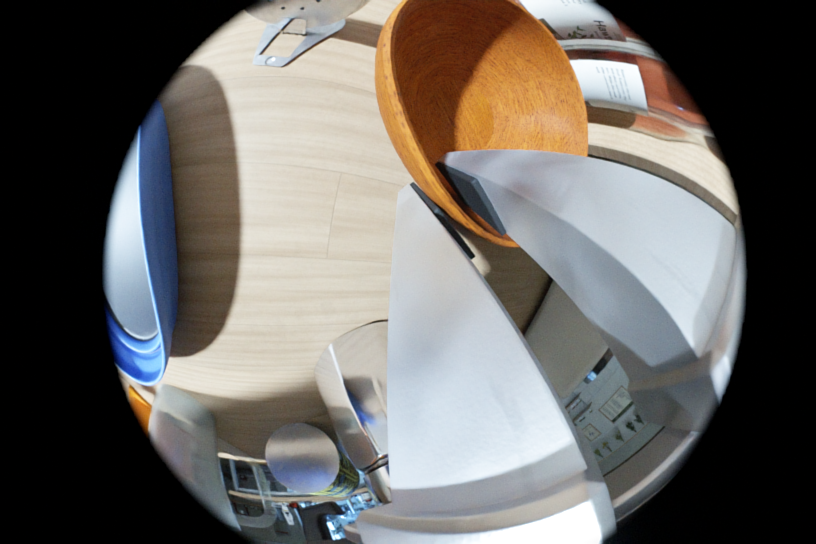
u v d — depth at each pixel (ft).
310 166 0.219
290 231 0.245
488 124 0.288
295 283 0.282
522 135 0.297
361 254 0.322
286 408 0.380
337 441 0.591
